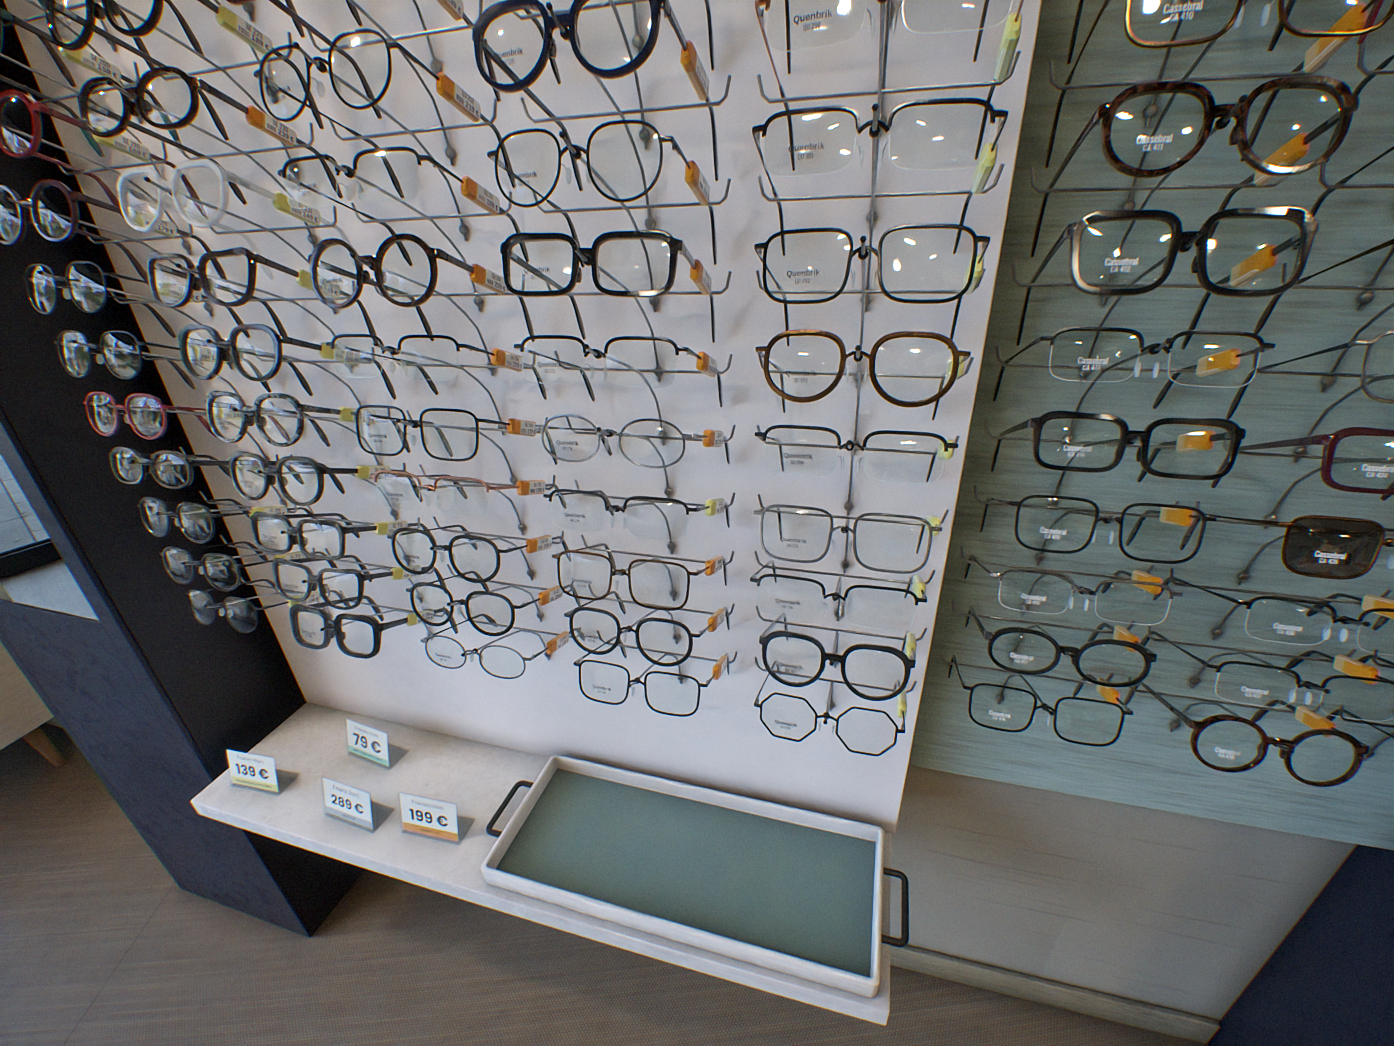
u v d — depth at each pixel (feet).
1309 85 1.029
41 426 2.237
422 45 1.628
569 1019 3.272
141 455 2.119
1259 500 1.728
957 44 1.322
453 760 2.966
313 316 2.144
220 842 3.376
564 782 2.799
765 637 1.713
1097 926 2.907
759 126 1.143
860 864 2.389
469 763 2.947
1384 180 1.346
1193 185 1.337
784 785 2.581
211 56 1.805
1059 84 1.436
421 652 2.860
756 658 2.102
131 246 2.231
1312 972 2.435
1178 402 1.674
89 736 3.224
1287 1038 2.518
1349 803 2.081
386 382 2.101
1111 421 1.362
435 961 3.557
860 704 2.261
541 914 2.299
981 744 2.412
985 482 1.930
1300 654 1.842
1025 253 1.616
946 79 1.356
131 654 2.639
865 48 1.371
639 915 2.170
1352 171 1.355
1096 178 1.499
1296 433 1.626
